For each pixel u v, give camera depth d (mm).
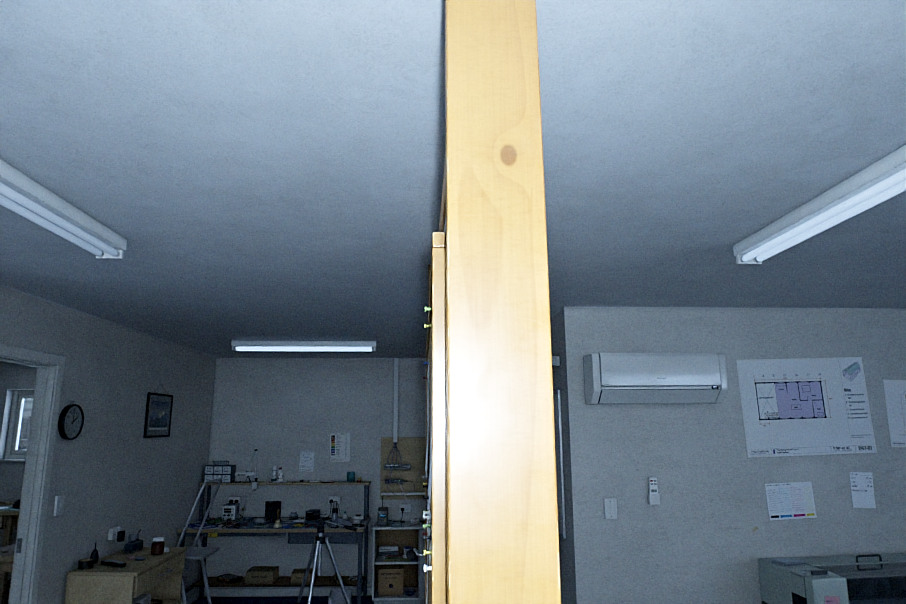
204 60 1149
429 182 1745
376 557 5686
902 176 1520
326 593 5742
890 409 3555
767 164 1623
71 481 3593
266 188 1780
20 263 2576
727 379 3549
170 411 5025
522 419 581
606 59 1154
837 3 990
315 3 996
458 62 663
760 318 3641
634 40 1096
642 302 3474
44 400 3390
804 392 3552
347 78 1216
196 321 4044
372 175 1693
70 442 3586
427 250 2424
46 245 2321
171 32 1064
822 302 3497
